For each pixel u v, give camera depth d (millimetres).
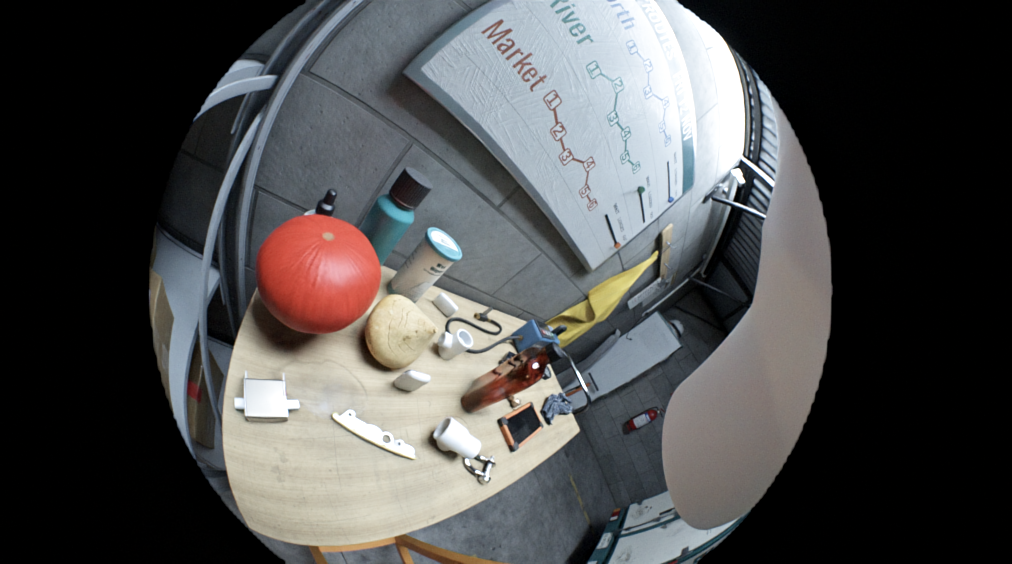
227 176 115
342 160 260
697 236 896
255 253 287
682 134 353
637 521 670
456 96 238
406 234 416
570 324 964
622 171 426
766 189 411
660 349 1707
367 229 281
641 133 346
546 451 430
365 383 256
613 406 2259
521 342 648
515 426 403
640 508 804
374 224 275
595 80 245
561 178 406
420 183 257
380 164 292
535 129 311
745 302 1019
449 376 389
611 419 2207
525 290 723
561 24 156
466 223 445
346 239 196
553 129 316
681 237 827
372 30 120
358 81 178
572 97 271
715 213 772
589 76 239
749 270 869
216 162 116
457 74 211
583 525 1116
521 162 356
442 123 275
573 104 282
